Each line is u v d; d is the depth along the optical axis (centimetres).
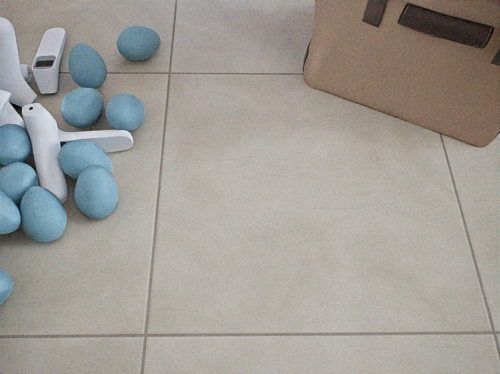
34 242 68.0
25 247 67.6
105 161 70.6
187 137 77.8
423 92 74.6
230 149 76.8
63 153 68.4
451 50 67.9
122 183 73.2
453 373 60.2
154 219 70.2
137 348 61.0
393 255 68.1
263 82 84.2
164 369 59.8
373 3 68.1
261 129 78.9
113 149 75.3
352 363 60.6
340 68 78.4
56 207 65.6
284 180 74.1
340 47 76.1
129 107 72.6
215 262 67.0
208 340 61.6
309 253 68.0
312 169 75.2
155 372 59.6
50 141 70.0
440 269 67.2
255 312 63.6
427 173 75.3
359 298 64.9
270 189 73.2
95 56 79.0
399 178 74.7
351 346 61.6
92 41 88.4
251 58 87.0
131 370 59.6
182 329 62.3
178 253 67.6
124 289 64.8
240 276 66.1
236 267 66.7
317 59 79.5
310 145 77.5
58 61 81.0
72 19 91.2
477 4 61.9
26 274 65.6
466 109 73.9
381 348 61.6
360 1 69.6
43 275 65.6
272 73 85.3
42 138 69.5
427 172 75.4
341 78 79.6
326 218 70.9
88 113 74.2
